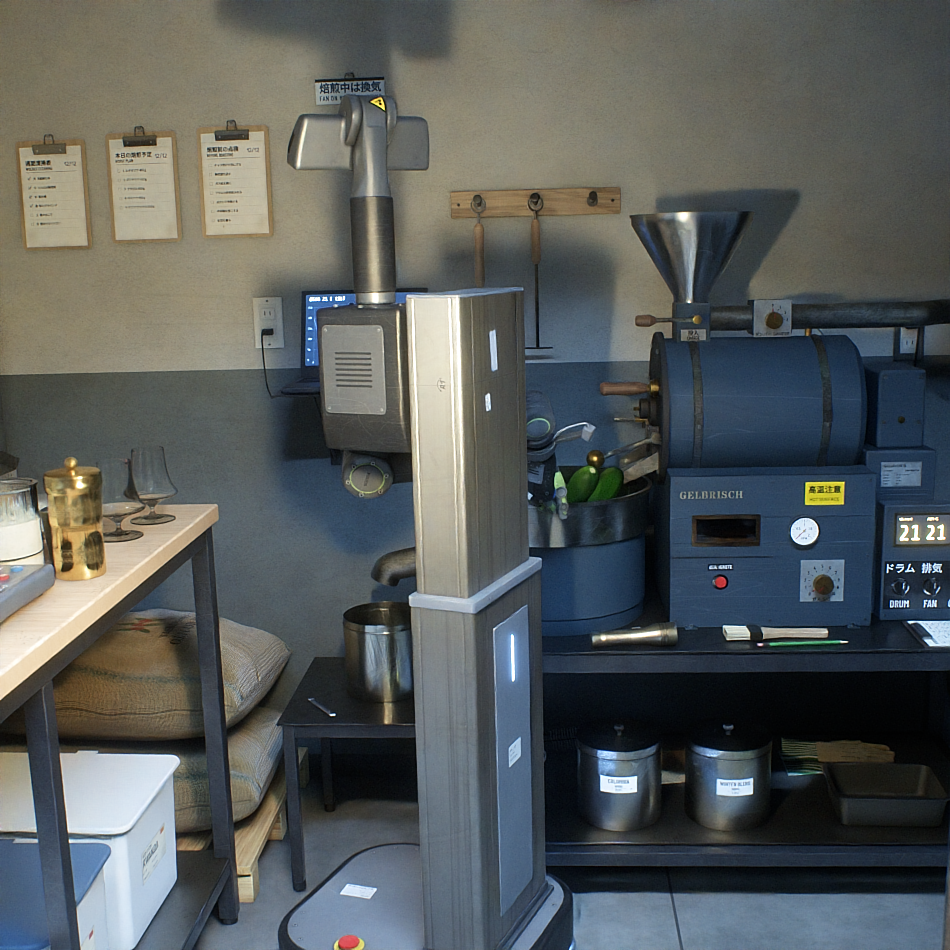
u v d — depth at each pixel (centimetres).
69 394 285.8
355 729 238.5
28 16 269.6
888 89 260.8
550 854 231.7
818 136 263.6
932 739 278.3
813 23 259.2
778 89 262.3
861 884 242.1
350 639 248.6
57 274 280.5
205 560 219.6
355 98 169.1
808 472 229.8
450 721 170.0
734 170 266.2
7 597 149.8
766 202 267.0
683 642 226.3
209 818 246.6
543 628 232.3
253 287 278.1
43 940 161.0
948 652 219.0
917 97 260.7
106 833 192.8
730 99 263.3
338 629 292.7
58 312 282.2
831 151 264.0
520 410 180.3
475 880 173.2
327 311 172.2
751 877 246.3
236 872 234.3
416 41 265.3
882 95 261.1
